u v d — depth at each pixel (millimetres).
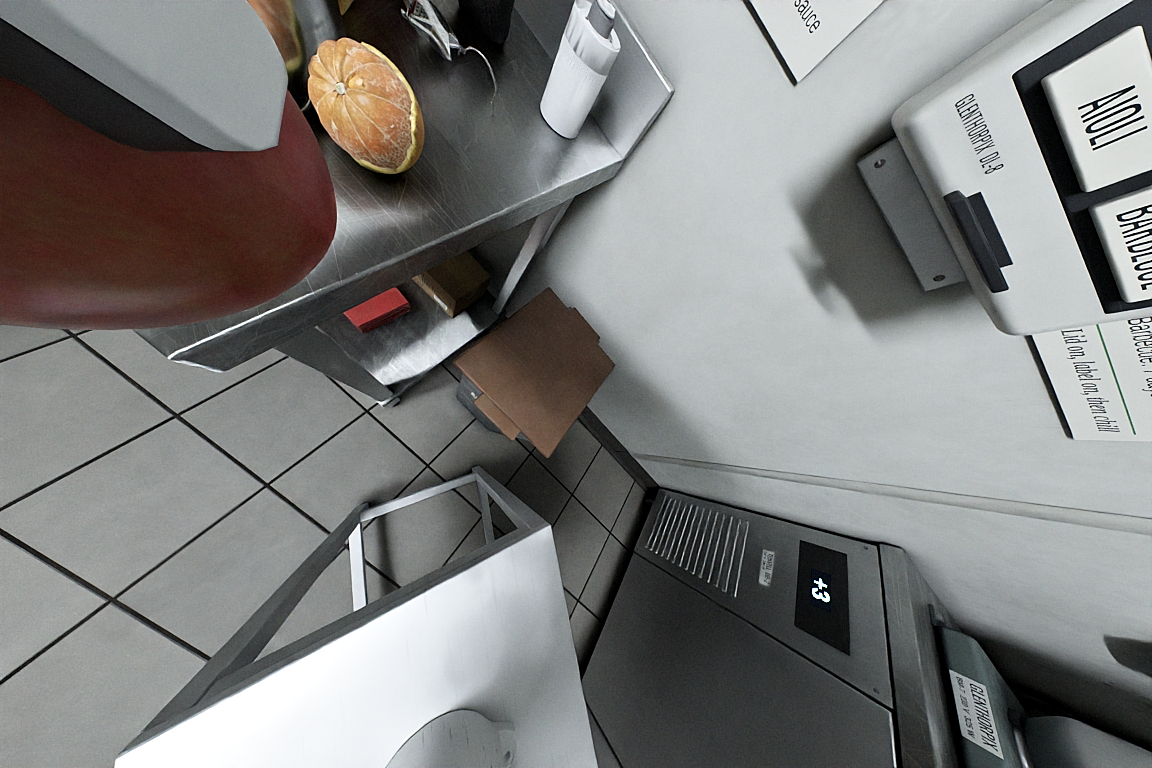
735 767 539
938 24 222
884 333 377
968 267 237
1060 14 157
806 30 258
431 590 292
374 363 710
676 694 679
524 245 608
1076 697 586
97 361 623
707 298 504
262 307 153
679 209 433
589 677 844
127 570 572
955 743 471
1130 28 145
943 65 232
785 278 406
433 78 263
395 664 263
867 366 416
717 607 756
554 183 316
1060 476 362
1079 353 284
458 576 308
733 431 701
